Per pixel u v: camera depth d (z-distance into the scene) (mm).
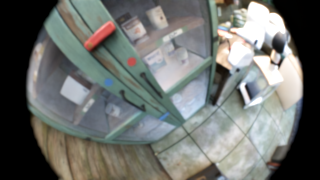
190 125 1134
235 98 1044
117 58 182
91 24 92
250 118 775
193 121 1149
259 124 637
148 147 1106
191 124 1136
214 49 373
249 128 713
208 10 206
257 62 493
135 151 831
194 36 462
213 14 216
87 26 90
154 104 396
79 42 98
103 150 473
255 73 1027
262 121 622
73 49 95
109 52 163
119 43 161
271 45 88
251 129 686
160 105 431
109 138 386
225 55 525
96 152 391
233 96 1074
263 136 492
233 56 186
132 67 223
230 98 1083
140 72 248
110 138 391
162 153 1031
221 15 742
